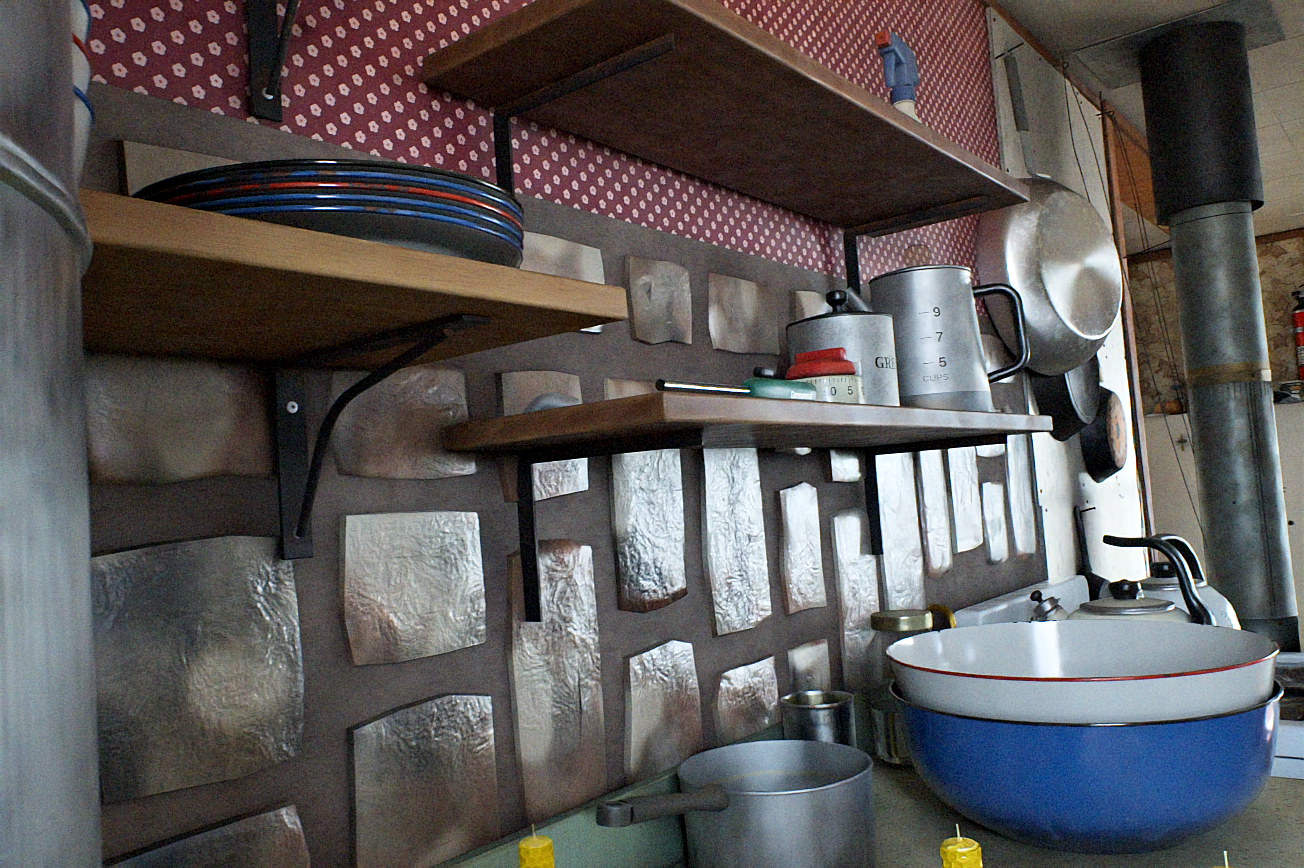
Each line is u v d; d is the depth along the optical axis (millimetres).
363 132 764
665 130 938
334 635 698
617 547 931
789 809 820
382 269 471
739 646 1076
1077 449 2080
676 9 707
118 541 592
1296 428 3519
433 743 744
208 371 640
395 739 720
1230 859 843
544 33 729
